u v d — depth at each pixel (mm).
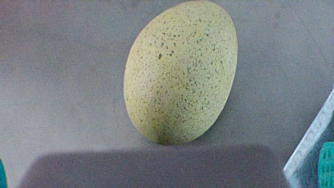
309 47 303
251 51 299
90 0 297
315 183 281
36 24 290
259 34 302
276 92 295
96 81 286
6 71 283
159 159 52
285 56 300
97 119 281
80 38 291
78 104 282
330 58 302
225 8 303
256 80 295
